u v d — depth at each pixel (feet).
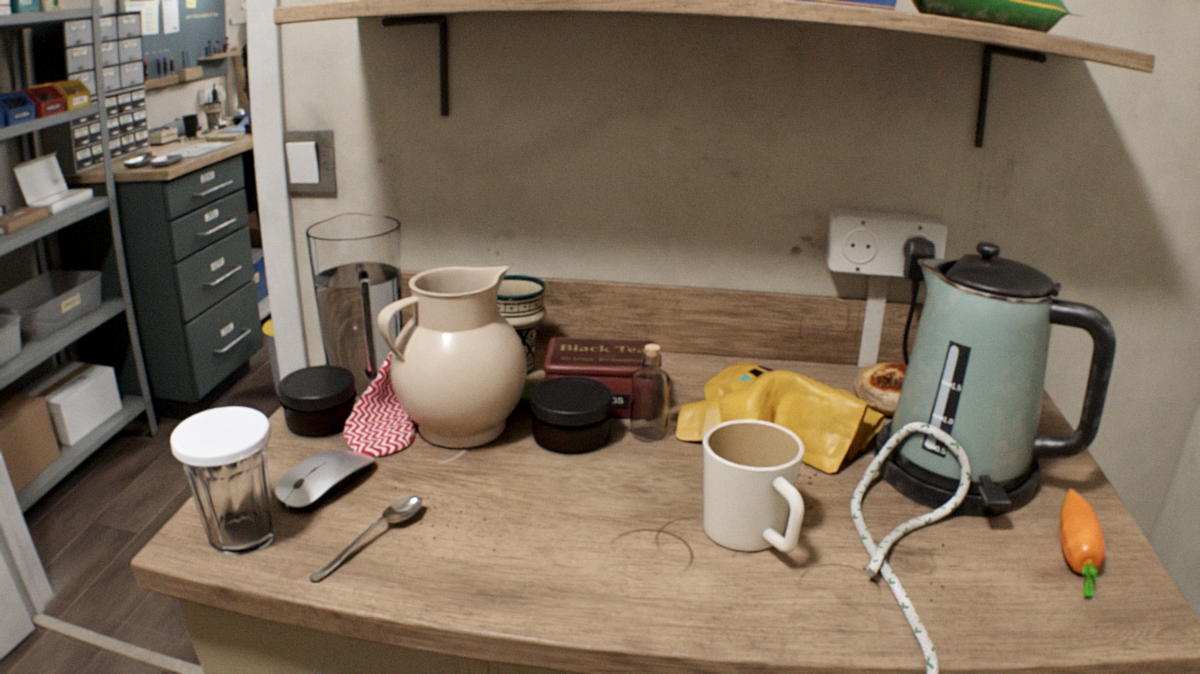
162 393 8.614
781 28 3.009
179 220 7.890
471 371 2.602
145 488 7.452
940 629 1.939
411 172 3.452
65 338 6.827
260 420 2.176
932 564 2.195
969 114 3.019
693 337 3.529
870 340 3.415
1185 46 2.720
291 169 3.471
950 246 3.244
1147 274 3.132
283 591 2.045
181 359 8.381
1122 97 2.863
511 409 2.782
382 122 3.380
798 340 3.466
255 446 2.069
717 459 2.186
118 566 6.273
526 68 3.212
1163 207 3.004
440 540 2.301
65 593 5.829
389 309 2.566
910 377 2.553
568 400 2.756
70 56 7.224
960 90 2.987
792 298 3.397
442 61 3.218
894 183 3.181
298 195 3.565
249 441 2.066
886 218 3.121
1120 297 3.196
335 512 2.403
